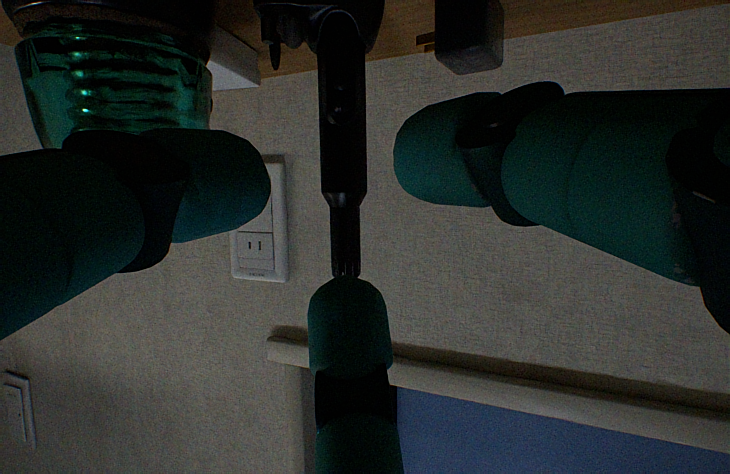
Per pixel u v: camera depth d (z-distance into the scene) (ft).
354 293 0.298
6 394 1.948
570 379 0.910
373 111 1.041
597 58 0.824
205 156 0.211
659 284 0.820
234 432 1.377
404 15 0.746
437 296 1.021
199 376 1.421
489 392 0.952
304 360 1.171
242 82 0.896
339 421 0.250
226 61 0.787
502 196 0.191
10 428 1.967
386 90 1.020
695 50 0.757
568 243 0.883
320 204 1.137
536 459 1.406
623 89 0.811
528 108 0.175
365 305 0.296
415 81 0.986
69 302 1.708
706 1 0.710
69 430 1.815
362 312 0.291
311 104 1.115
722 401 0.797
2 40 0.832
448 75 0.952
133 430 1.615
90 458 1.768
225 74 0.831
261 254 1.209
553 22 0.791
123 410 1.629
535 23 0.794
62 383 1.798
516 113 0.176
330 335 0.284
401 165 0.247
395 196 1.040
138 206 0.168
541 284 0.915
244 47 0.865
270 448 1.315
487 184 0.193
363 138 0.601
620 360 0.864
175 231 0.205
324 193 0.607
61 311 1.741
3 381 1.983
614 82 0.816
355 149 0.589
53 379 1.826
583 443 1.336
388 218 1.055
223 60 0.777
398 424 1.620
